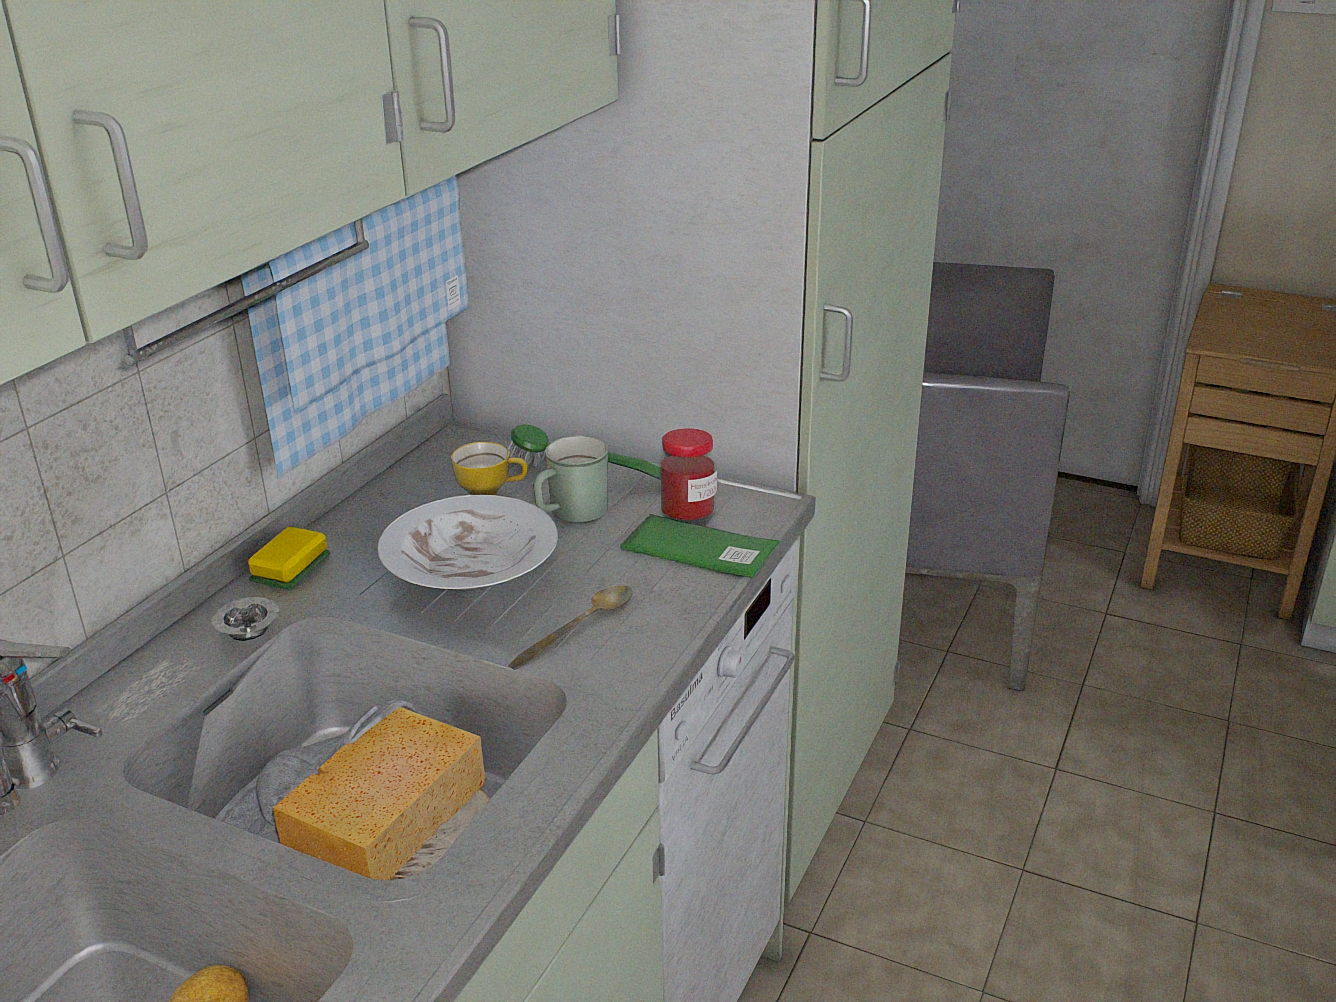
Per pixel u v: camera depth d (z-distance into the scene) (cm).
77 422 135.2
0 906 120.6
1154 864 238.3
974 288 303.2
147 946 129.4
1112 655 293.9
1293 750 265.0
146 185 97.3
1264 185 305.0
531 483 180.7
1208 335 290.8
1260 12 287.8
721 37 154.8
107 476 140.4
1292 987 214.0
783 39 151.7
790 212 161.2
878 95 171.6
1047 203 334.5
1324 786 255.6
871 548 219.9
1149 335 338.5
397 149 123.8
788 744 196.9
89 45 90.2
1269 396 284.4
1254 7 287.7
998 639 299.9
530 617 152.4
